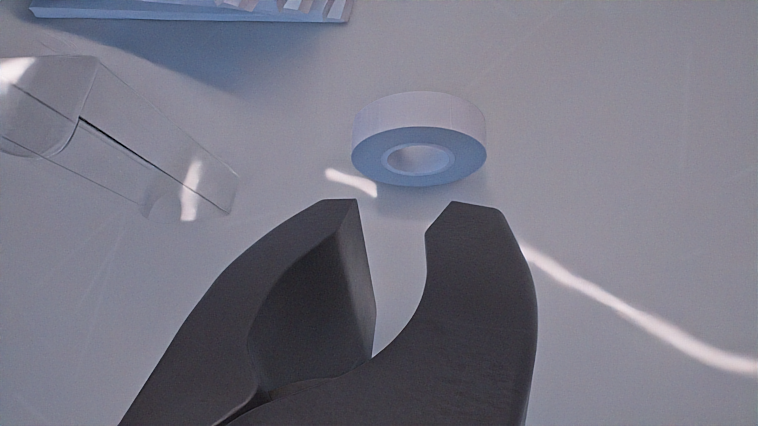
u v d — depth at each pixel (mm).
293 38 327
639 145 248
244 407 78
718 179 234
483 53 289
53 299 291
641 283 224
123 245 295
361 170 247
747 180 231
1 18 406
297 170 288
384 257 256
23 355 282
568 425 210
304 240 120
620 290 225
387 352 83
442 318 88
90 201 313
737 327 210
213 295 102
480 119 218
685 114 249
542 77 275
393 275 251
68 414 262
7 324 292
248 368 84
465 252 108
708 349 209
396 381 78
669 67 260
